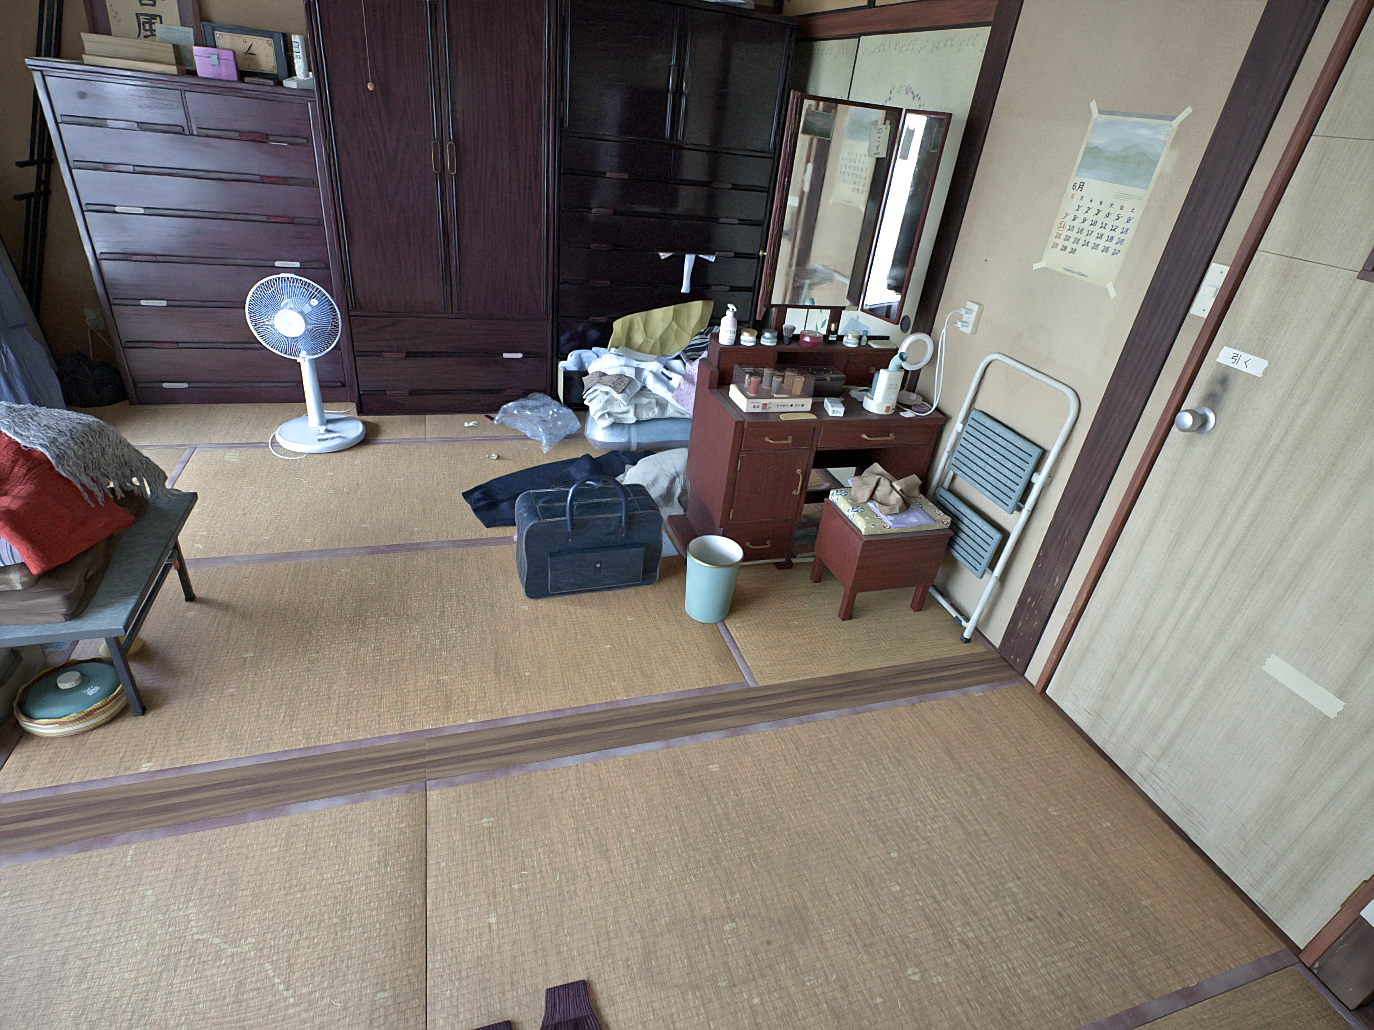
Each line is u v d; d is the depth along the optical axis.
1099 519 1.937
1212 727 1.682
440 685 1.918
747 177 3.335
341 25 2.608
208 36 2.781
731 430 2.243
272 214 2.960
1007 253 2.192
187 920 1.335
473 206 3.039
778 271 2.386
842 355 2.593
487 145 2.942
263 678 1.870
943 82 2.433
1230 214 1.566
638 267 3.387
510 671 1.993
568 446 3.289
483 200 3.039
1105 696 1.958
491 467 3.027
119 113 2.656
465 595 2.262
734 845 1.602
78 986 1.224
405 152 2.866
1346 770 1.430
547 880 1.482
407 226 2.999
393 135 2.825
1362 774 1.405
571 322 3.419
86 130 2.651
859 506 2.287
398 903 1.406
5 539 1.422
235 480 2.704
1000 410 2.260
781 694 2.040
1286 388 1.491
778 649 2.207
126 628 1.548
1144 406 1.788
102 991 1.222
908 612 2.455
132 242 2.861
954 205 2.385
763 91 3.168
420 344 3.254
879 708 2.031
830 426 2.317
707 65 3.047
